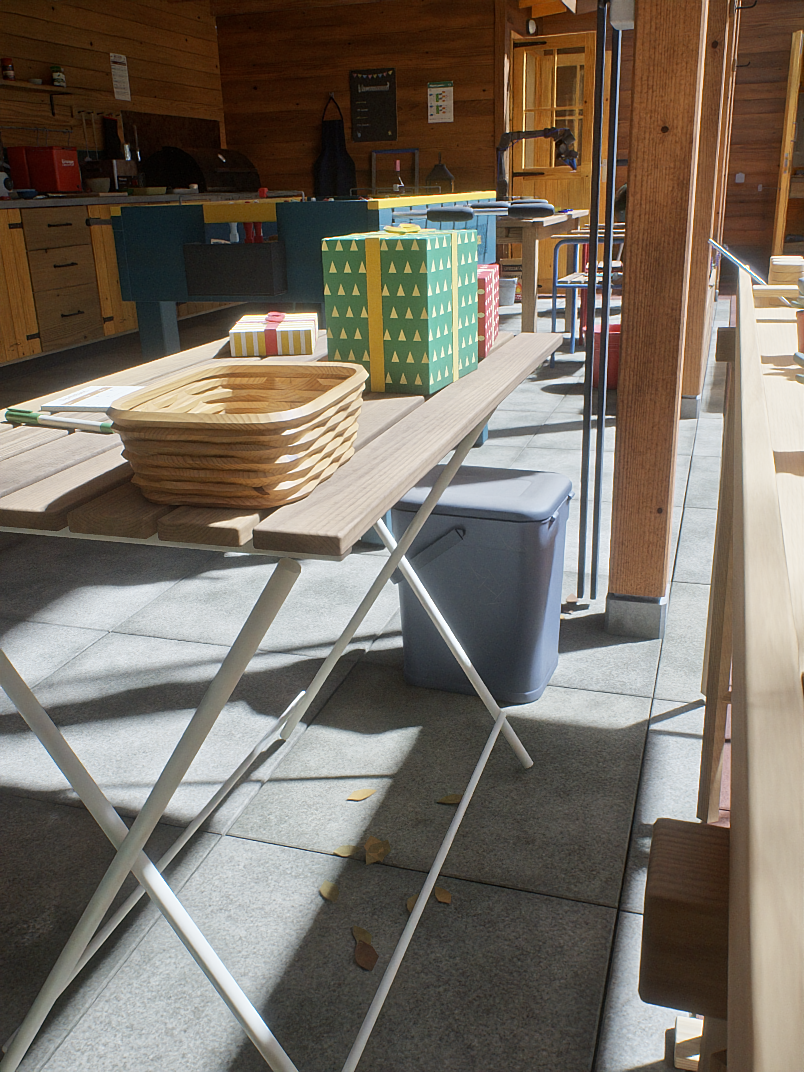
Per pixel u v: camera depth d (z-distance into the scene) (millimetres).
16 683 857
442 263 1029
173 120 7702
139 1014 1179
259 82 8264
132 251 2559
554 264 4967
